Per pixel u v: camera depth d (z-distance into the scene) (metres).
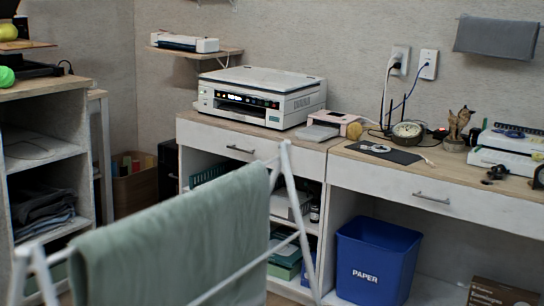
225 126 2.339
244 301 1.119
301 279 2.408
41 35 2.703
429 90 2.349
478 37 2.090
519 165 1.899
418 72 2.250
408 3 2.305
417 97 2.384
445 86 2.308
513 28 2.021
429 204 1.933
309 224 2.300
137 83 3.278
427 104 2.368
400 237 2.341
